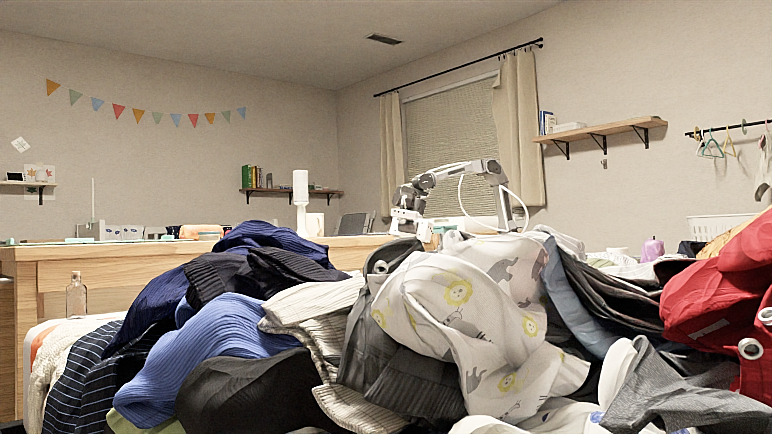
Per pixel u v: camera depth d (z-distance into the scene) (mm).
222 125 5406
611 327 451
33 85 4384
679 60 3486
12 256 1270
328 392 367
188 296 513
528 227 4342
